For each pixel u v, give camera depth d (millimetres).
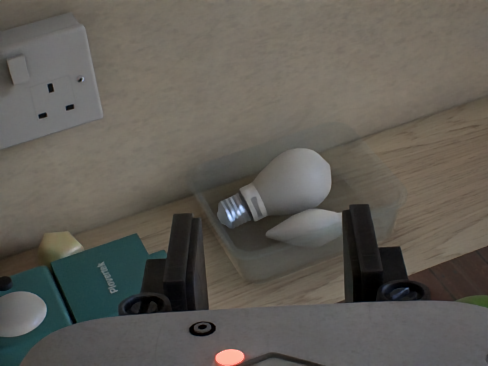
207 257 970
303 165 966
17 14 875
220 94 994
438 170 1036
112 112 959
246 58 984
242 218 976
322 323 219
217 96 994
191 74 970
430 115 1105
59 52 866
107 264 922
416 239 965
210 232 995
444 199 1003
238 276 948
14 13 873
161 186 1024
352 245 277
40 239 1001
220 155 1032
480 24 1072
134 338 219
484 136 1070
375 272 262
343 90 1048
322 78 1031
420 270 934
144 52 939
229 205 973
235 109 1010
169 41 943
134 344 217
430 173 1034
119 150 983
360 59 1036
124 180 1003
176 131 997
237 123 1019
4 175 950
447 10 1046
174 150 1007
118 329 222
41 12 882
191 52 958
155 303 260
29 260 987
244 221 980
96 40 915
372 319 220
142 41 933
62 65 873
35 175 962
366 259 268
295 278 940
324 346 211
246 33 970
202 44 958
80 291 900
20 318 868
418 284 260
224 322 222
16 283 911
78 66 880
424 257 946
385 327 217
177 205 1029
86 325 225
